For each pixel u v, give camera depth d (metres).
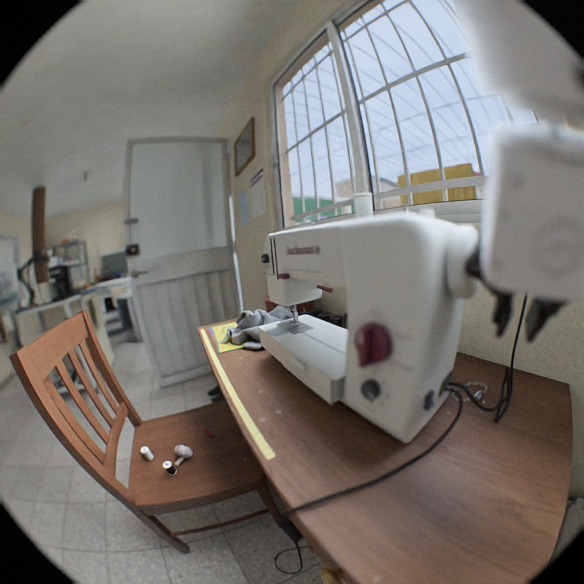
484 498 0.102
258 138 1.061
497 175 0.069
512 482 0.099
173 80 0.885
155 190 1.291
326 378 0.280
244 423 0.290
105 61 0.392
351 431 0.260
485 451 0.159
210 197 1.568
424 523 0.106
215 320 1.759
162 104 1.113
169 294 1.501
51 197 1.532
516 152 0.052
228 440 0.568
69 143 0.901
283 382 0.398
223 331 0.689
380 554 0.088
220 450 0.524
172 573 0.221
